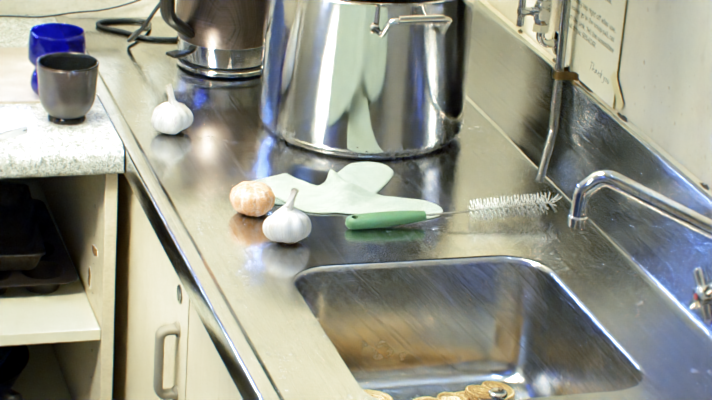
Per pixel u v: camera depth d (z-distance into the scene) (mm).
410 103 2975
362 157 3000
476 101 3263
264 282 2576
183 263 2621
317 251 2680
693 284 2559
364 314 2678
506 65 3135
